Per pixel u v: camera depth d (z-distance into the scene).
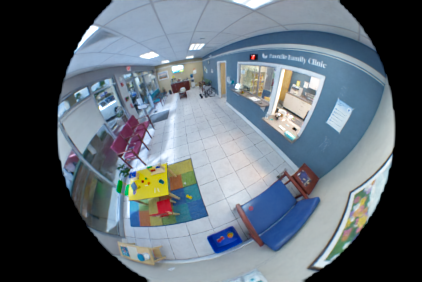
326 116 0.903
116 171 1.353
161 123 3.271
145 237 0.497
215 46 2.830
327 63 0.607
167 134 2.743
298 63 1.046
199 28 1.107
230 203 1.305
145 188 0.951
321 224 0.223
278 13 0.475
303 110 3.238
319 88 0.884
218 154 2.183
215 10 0.586
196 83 7.583
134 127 2.154
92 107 0.587
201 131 2.868
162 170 1.249
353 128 0.489
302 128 1.380
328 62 0.585
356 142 0.443
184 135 2.715
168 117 3.630
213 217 1.099
